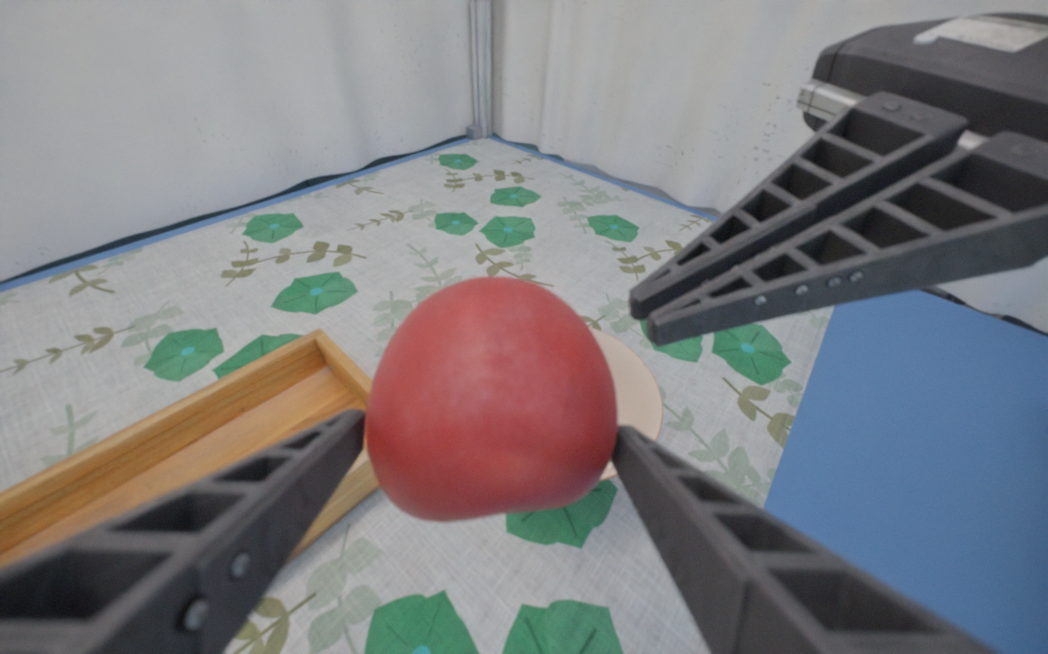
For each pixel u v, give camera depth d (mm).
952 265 102
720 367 434
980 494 344
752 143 626
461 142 900
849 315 516
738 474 343
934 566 299
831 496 335
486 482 79
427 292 500
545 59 780
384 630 252
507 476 79
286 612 256
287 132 656
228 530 53
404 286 507
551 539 297
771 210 124
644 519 86
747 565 54
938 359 465
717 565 59
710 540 61
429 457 80
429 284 512
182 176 568
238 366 398
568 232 629
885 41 135
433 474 80
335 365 361
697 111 653
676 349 451
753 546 69
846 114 130
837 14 497
